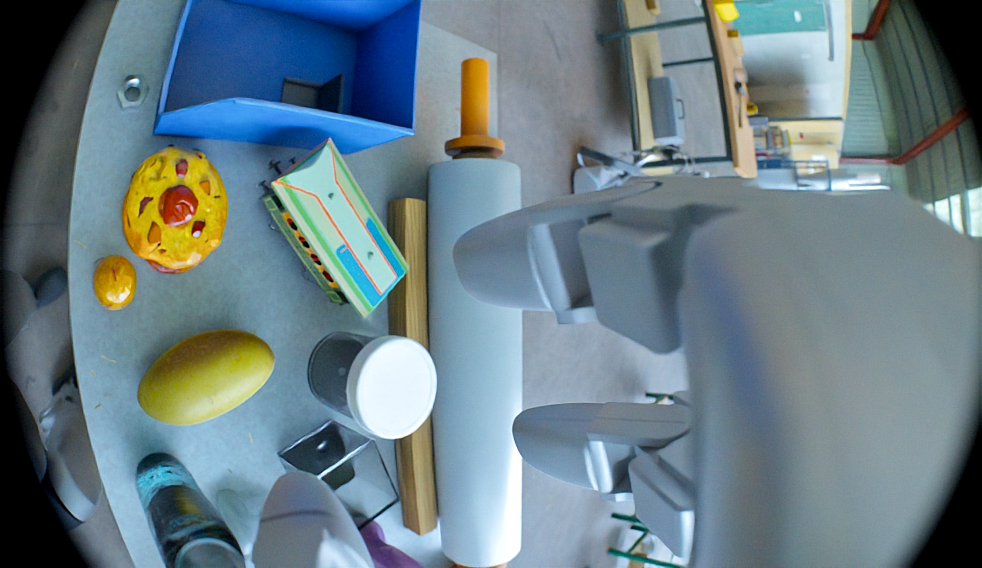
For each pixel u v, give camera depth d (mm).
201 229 321
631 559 2929
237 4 333
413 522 507
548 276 102
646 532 3262
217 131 323
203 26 310
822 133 6453
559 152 2354
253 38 356
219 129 319
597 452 115
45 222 641
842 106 8167
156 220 288
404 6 403
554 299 104
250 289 384
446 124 575
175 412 278
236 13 335
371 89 433
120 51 248
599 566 2984
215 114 282
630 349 3094
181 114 265
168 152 294
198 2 298
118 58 248
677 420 105
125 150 274
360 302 389
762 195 58
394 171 515
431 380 431
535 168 2188
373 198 494
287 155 408
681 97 4196
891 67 9669
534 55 2181
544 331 2265
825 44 5613
